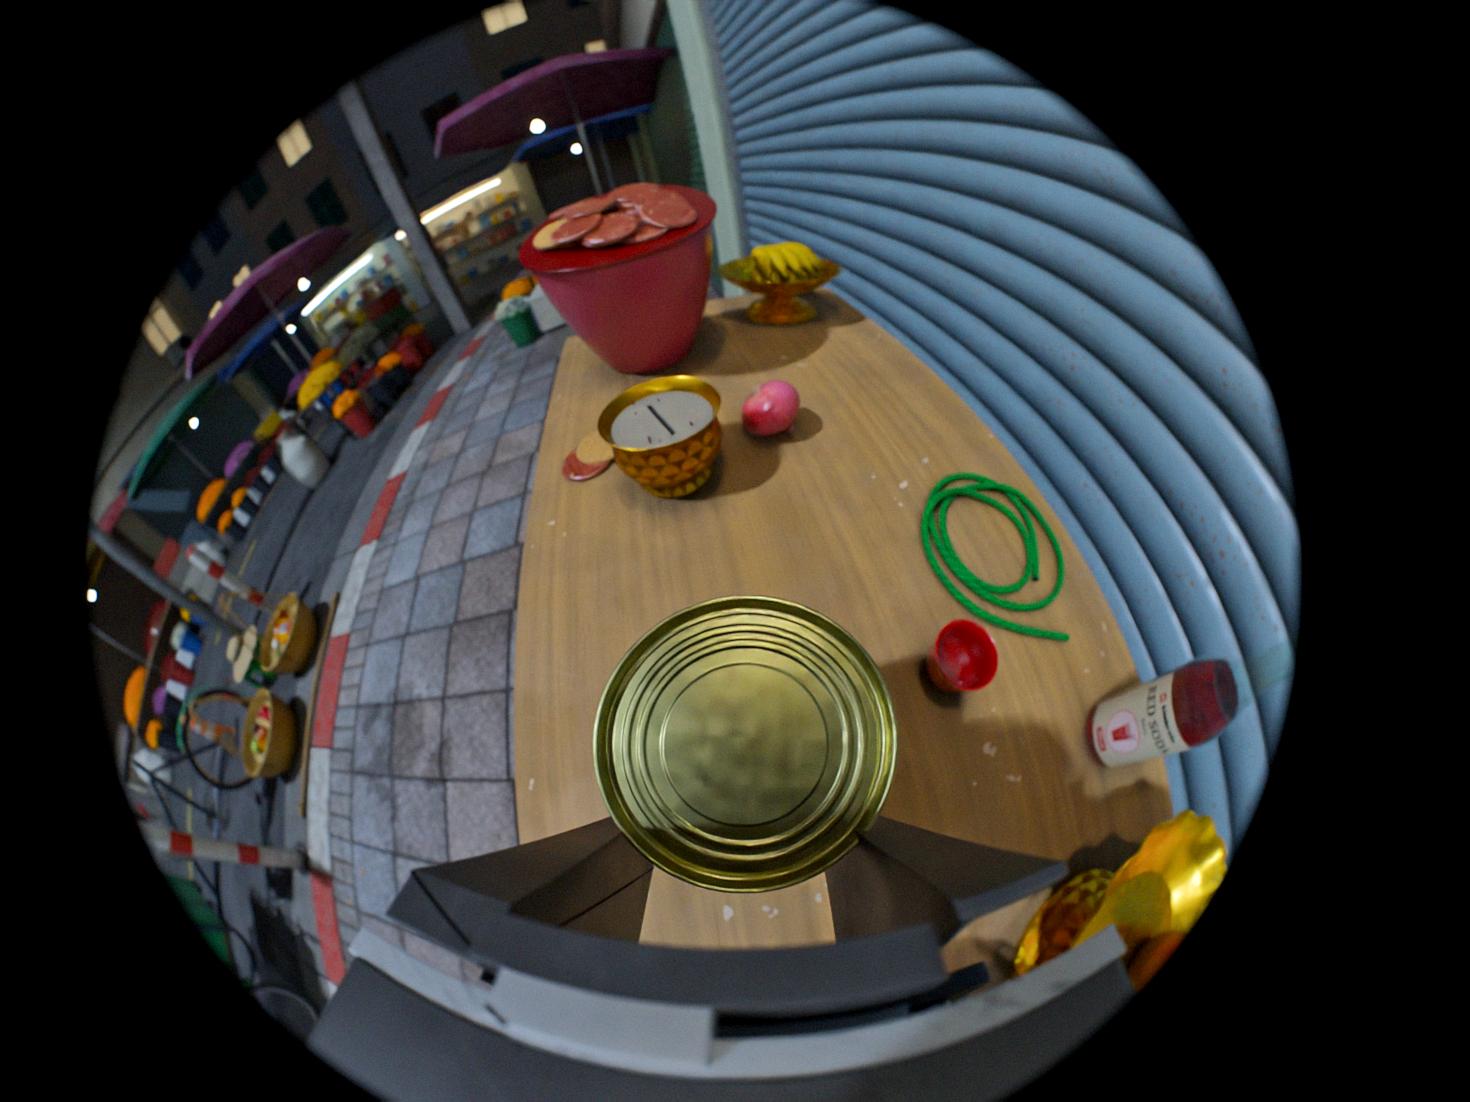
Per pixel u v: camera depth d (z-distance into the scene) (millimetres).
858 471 361
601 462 420
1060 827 161
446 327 4218
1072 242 193
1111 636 217
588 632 321
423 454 2048
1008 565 279
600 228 299
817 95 400
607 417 345
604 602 334
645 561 348
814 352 494
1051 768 187
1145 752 119
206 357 1281
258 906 601
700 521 361
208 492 2290
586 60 675
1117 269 152
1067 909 113
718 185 1281
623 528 373
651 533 364
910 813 205
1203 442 135
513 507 1537
